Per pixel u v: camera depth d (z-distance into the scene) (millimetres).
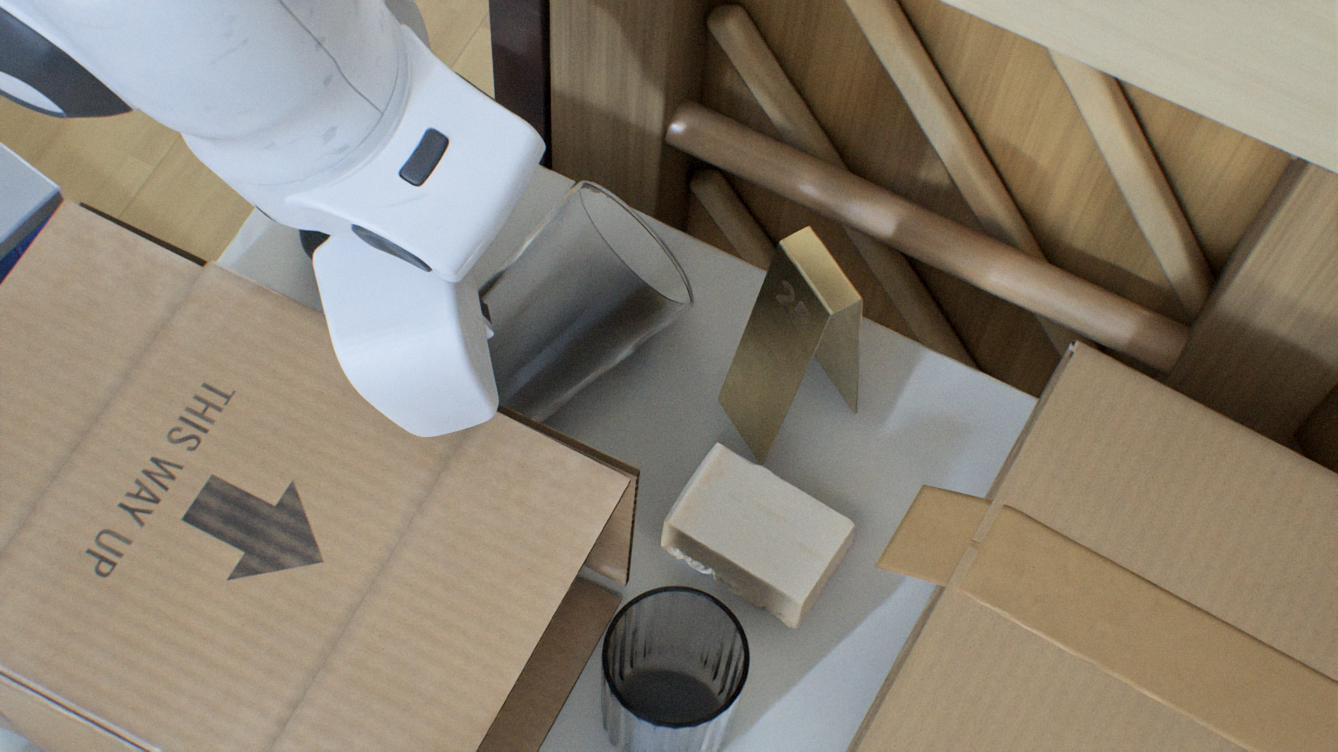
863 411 1028
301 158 682
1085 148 1008
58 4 589
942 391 1036
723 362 1036
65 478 816
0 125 1926
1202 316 1012
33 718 834
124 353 842
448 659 792
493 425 837
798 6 1022
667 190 1159
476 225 701
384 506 818
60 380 834
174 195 1903
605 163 1137
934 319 1199
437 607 801
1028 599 845
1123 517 866
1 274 1086
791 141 1098
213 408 834
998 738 819
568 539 817
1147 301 1097
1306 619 850
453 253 700
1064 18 845
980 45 978
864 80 1048
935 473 1015
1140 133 966
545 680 951
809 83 1075
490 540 815
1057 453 877
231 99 632
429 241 699
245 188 705
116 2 584
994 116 1021
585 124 1111
